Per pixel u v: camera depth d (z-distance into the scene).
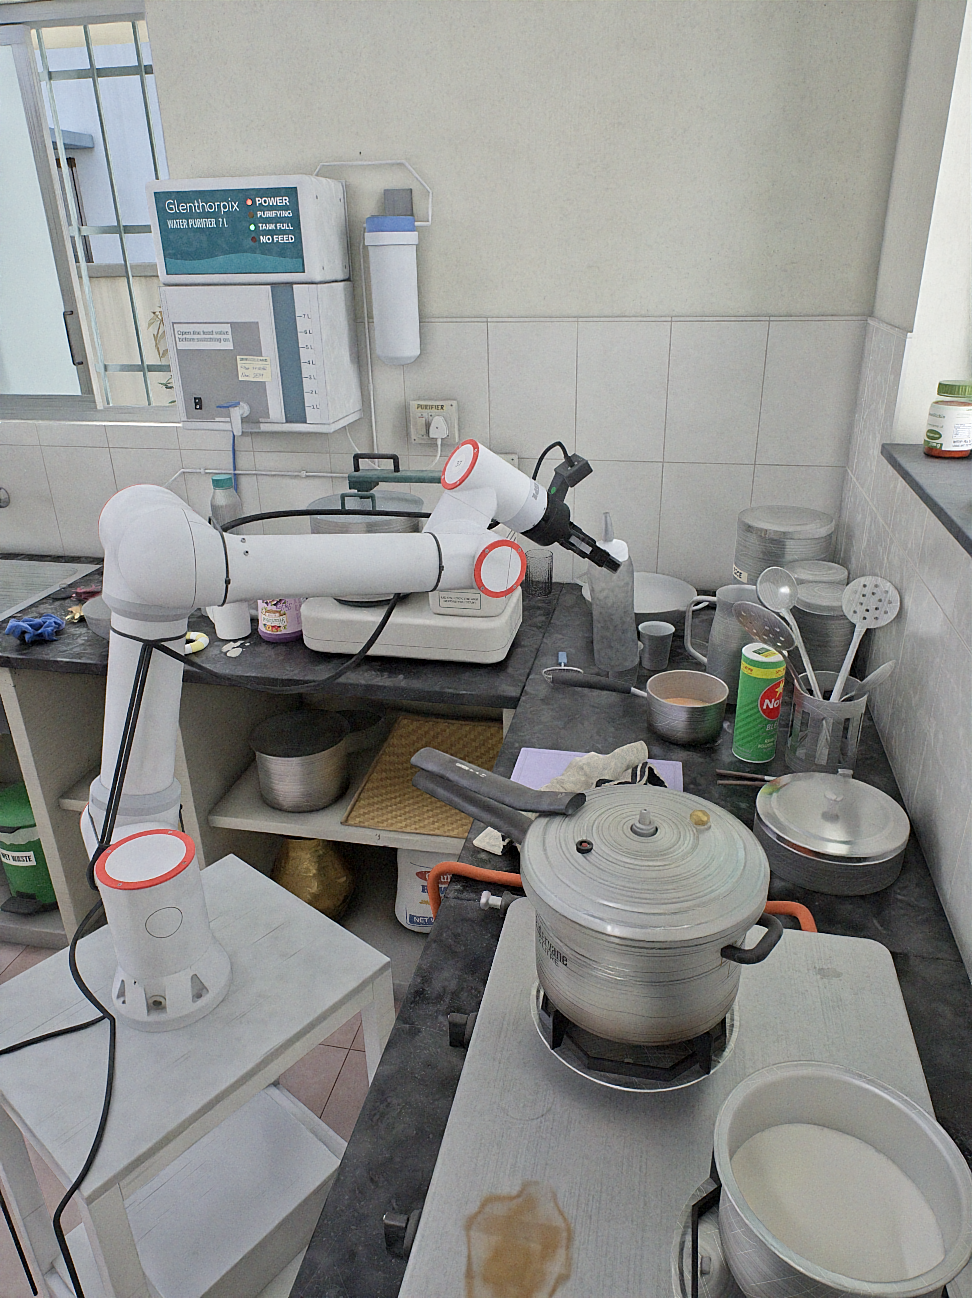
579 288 1.909
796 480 1.969
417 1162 0.803
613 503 2.074
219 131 1.930
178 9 1.851
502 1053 0.805
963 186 1.374
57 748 2.062
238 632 1.891
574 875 0.738
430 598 1.725
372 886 2.347
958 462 1.398
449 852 1.900
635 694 1.493
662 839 0.762
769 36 1.665
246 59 1.862
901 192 1.621
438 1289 0.624
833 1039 0.813
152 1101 1.024
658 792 0.847
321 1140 1.504
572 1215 0.670
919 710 1.254
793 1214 0.591
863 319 1.815
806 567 1.725
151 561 0.978
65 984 1.191
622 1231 0.658
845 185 1.735
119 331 4.207
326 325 1.862
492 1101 0.760
